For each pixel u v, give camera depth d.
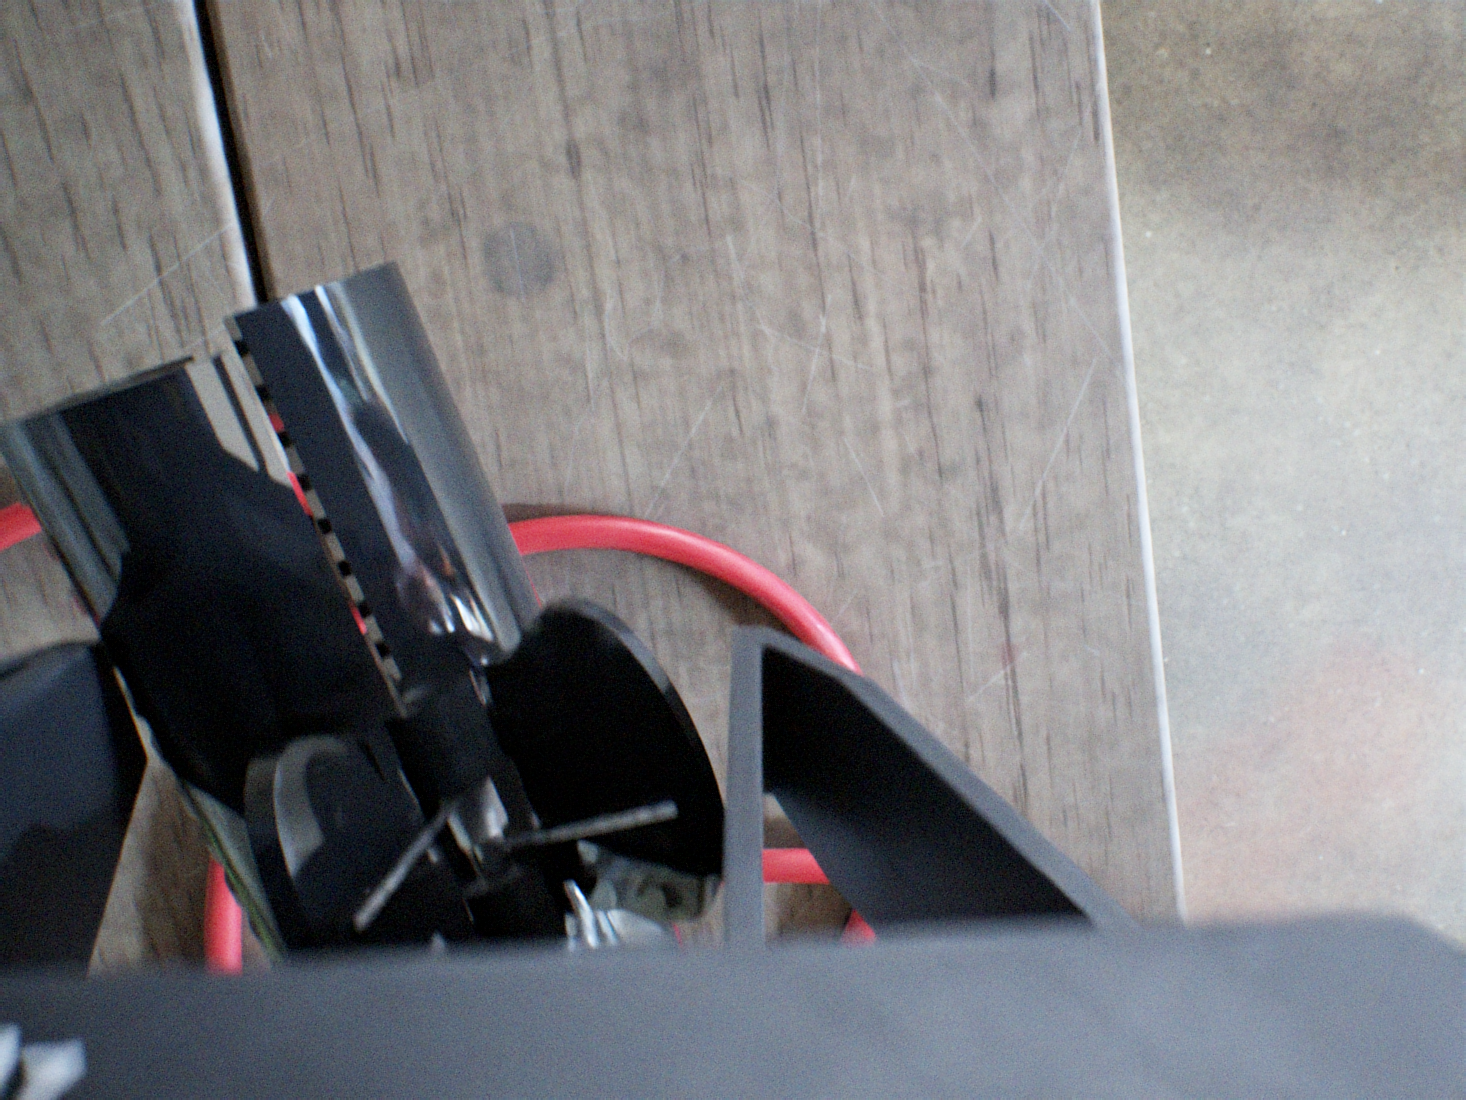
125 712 0.104
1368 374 1.060
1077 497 0.230
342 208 0.207
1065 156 0.220
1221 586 1.072
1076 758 0.238
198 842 0.219
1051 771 0.237
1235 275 1.033
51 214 0.201
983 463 0.227
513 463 0.216
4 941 0.087
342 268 0.208
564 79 0.208
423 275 0.210
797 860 0.223
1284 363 1.050
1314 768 1.109
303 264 0.207
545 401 0.216
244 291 0.207
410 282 0.210
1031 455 0.228
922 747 0.088
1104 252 0.224
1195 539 1.063
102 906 0.100
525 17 0.206
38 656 0.096
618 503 0.220
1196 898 1.113
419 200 0.208
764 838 0.232
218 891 0.215
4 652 0.211
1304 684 1.095
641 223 0.213
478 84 0.207
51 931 0.093
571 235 0.212
